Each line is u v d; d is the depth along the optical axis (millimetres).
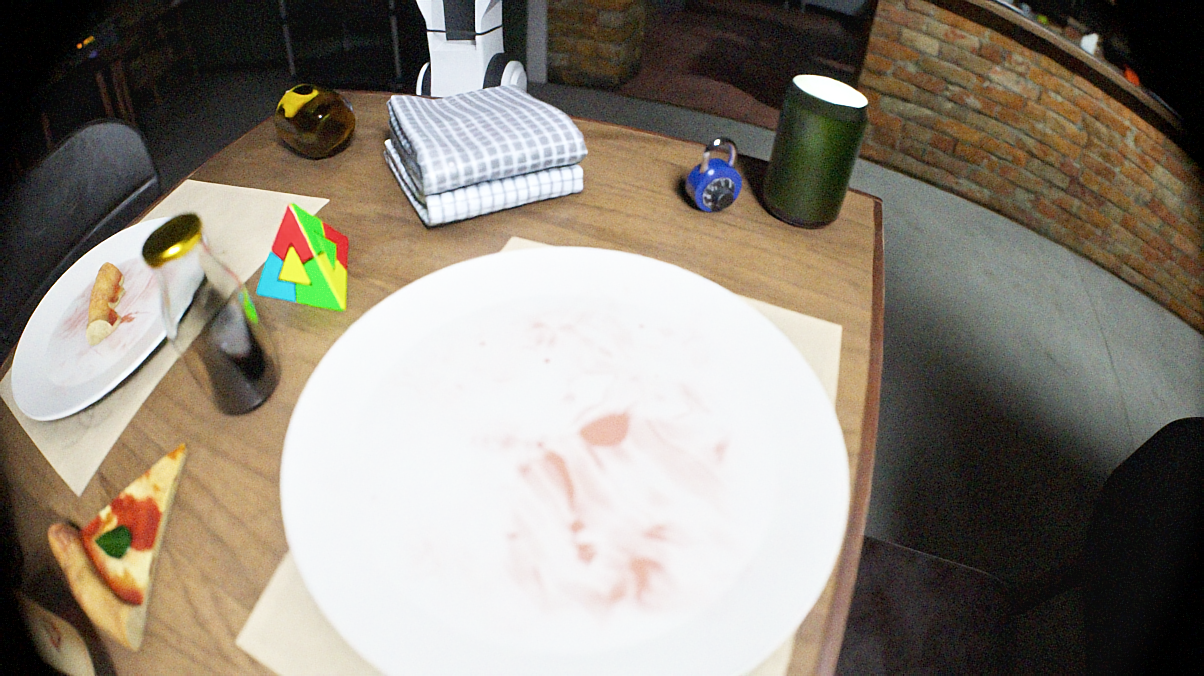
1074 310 1673
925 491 1162
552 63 2458
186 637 231
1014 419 1308
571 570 279
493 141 444
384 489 303
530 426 337
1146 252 1735
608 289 414
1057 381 1414
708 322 395
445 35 903
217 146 2208
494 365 366
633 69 2559
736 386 363
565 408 347
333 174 540
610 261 424
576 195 514
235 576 263
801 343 403
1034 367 1448
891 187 2082
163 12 2317
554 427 337
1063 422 1303
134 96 2862
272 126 639
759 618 256
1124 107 1382
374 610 250
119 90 1409
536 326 390
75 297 400
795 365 363
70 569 220
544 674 239
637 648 252
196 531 277
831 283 451
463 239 465
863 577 563
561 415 343
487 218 486
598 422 341
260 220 486
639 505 306
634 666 243
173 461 299
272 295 409
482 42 861
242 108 2524
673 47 3066
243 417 336
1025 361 1463
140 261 435
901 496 1154
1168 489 321
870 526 1106
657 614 265
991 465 1207
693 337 390
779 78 2837
